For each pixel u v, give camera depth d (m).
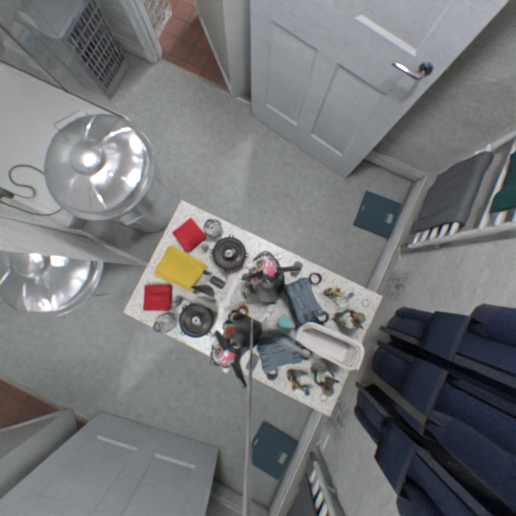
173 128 1.954
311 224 1.883
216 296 1.000
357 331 0.985
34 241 1.027
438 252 1.289
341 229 1.879
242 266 1.010
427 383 0.764
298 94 1.455
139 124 1.959
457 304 1.027
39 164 1.820
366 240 1.871
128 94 1.980
